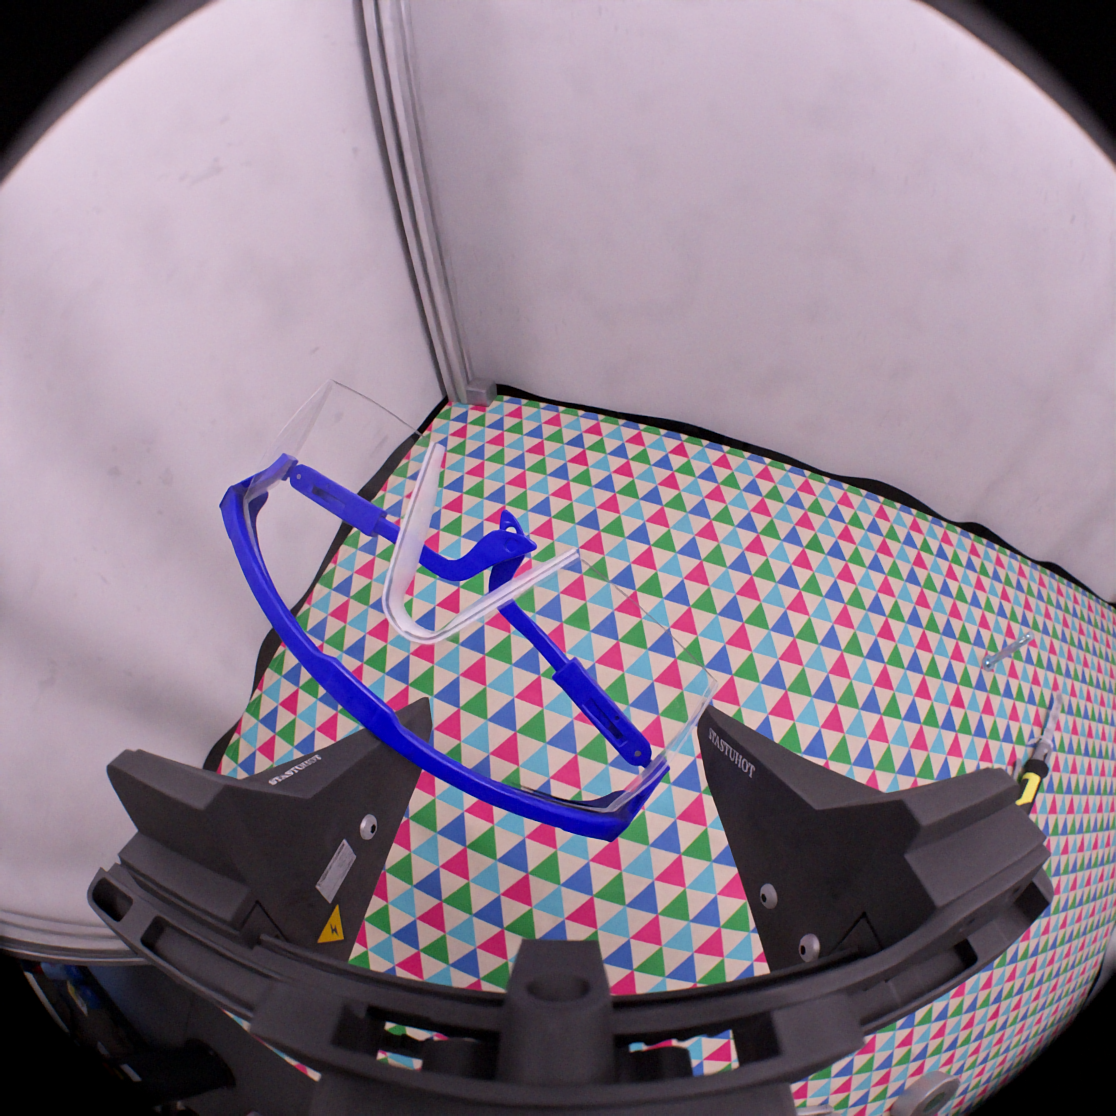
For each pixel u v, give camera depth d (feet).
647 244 1.144
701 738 0.375
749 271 1.101
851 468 1.498
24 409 0.360
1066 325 0.587
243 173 0.612
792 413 1.441
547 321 1.497
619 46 0.615
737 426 1.599
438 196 1.127
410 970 0.748
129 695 0.733
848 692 1.099
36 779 0.397
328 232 0.959
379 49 0.601
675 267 1.186
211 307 0.743
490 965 0.769
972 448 1.144
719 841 0.924
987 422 1.037
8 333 0.250
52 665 0.504
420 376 1.664
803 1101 0.380
